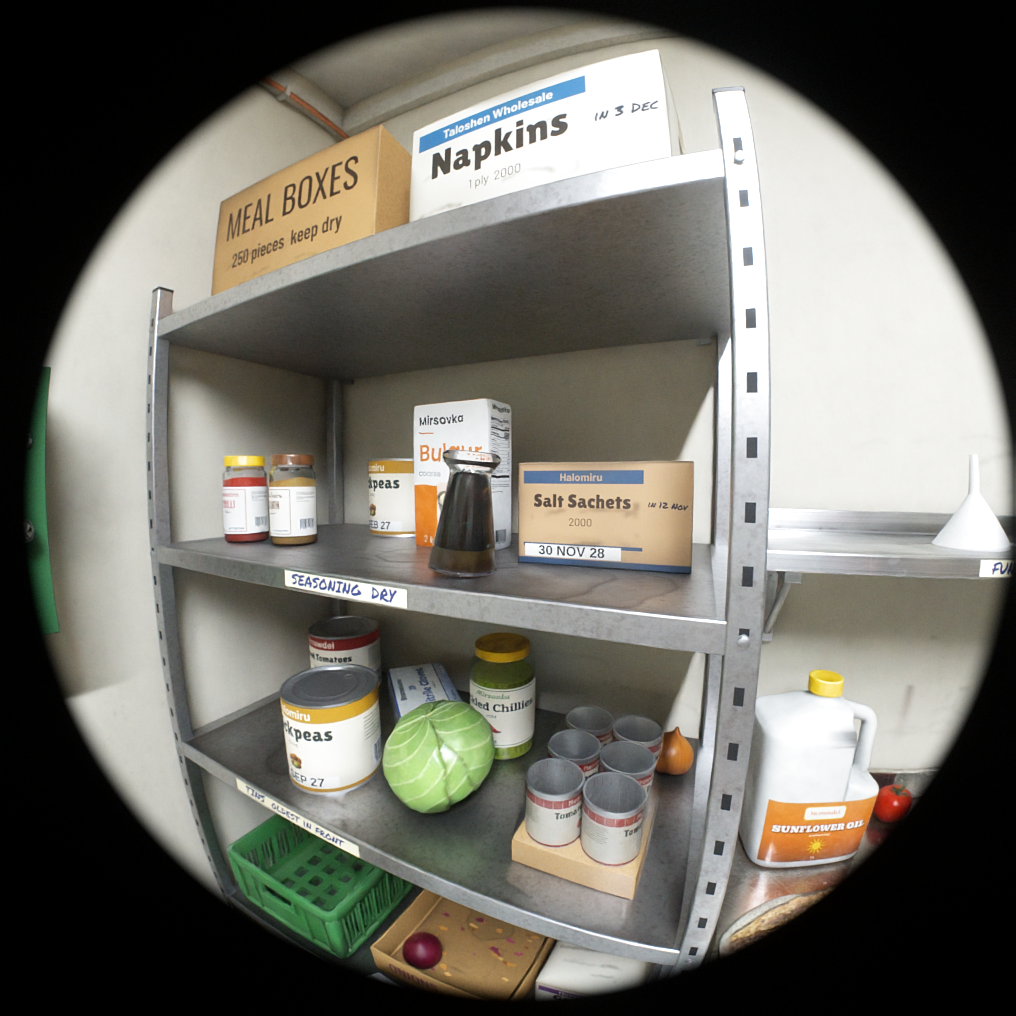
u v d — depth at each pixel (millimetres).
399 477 813
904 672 633
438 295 566
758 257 309
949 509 598
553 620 395
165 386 681
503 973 628
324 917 609
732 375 329
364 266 477
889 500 637
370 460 840
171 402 736
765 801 541
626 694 828
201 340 697
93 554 618
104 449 632
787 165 658
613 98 417
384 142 562
